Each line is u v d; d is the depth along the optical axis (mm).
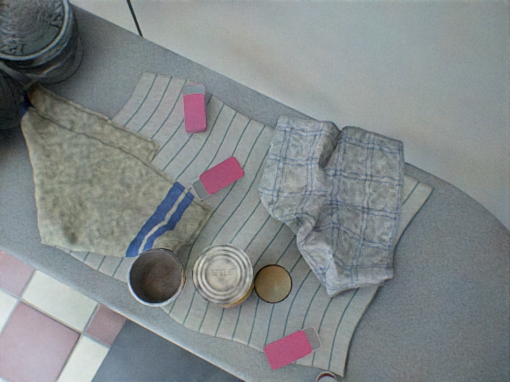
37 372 1709
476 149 963
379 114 1019
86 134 910
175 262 847
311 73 1000
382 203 888
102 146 906
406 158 1138
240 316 863
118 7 1142
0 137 929
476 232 882
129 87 941
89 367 1709
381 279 835
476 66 754
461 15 677
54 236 862
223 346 856
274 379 845
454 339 851
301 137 903
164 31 1140
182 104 932
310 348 839
